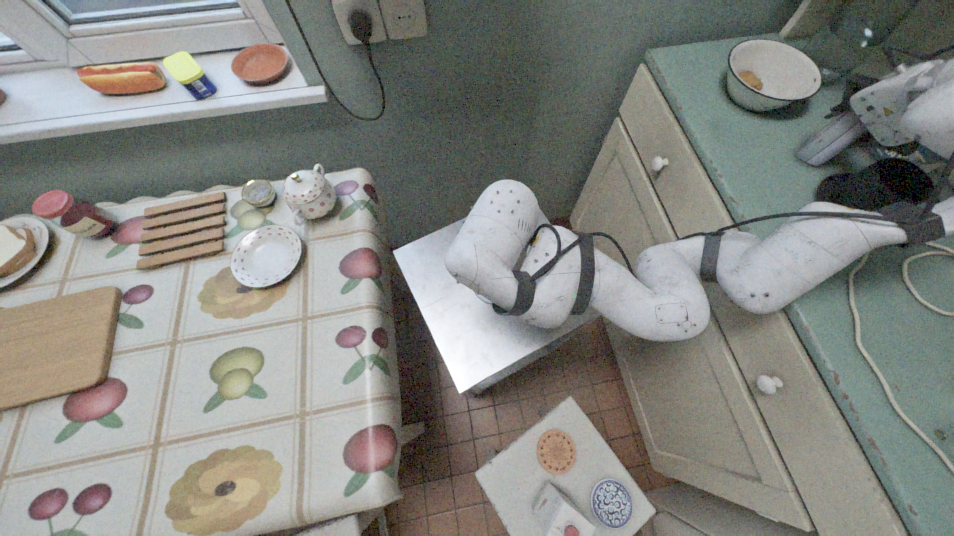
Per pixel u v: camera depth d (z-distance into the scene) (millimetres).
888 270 570
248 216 756
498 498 807
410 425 1009
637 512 798
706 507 912
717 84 747
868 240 392
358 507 546
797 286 438
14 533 524
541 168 1194
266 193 770
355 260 712
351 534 777
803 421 556
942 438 469
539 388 1318
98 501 542
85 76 697
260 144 868
